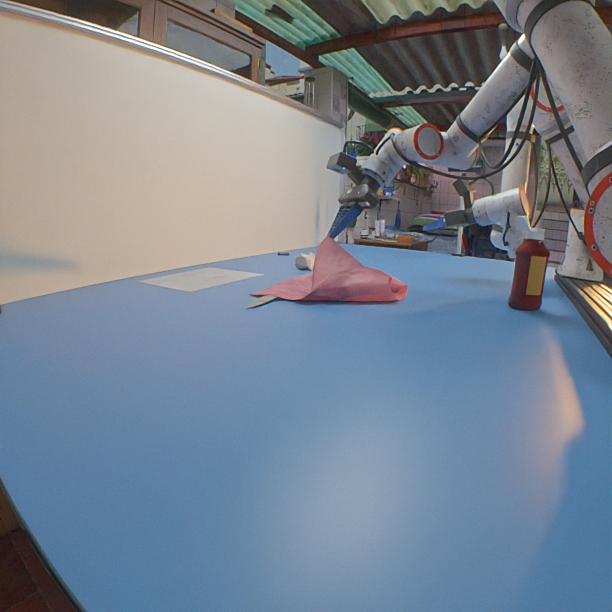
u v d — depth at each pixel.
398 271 1.127
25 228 0.685
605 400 0.321
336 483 0.231
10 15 0.511
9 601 0.656
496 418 0.304
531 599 0.134
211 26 1.274
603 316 0.514
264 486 0.226
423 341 0.507
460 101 3.319
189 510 0.200
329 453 0.264
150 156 0.942
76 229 0.800
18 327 0.518
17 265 0.684
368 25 2.253
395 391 0.362
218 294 0.769
